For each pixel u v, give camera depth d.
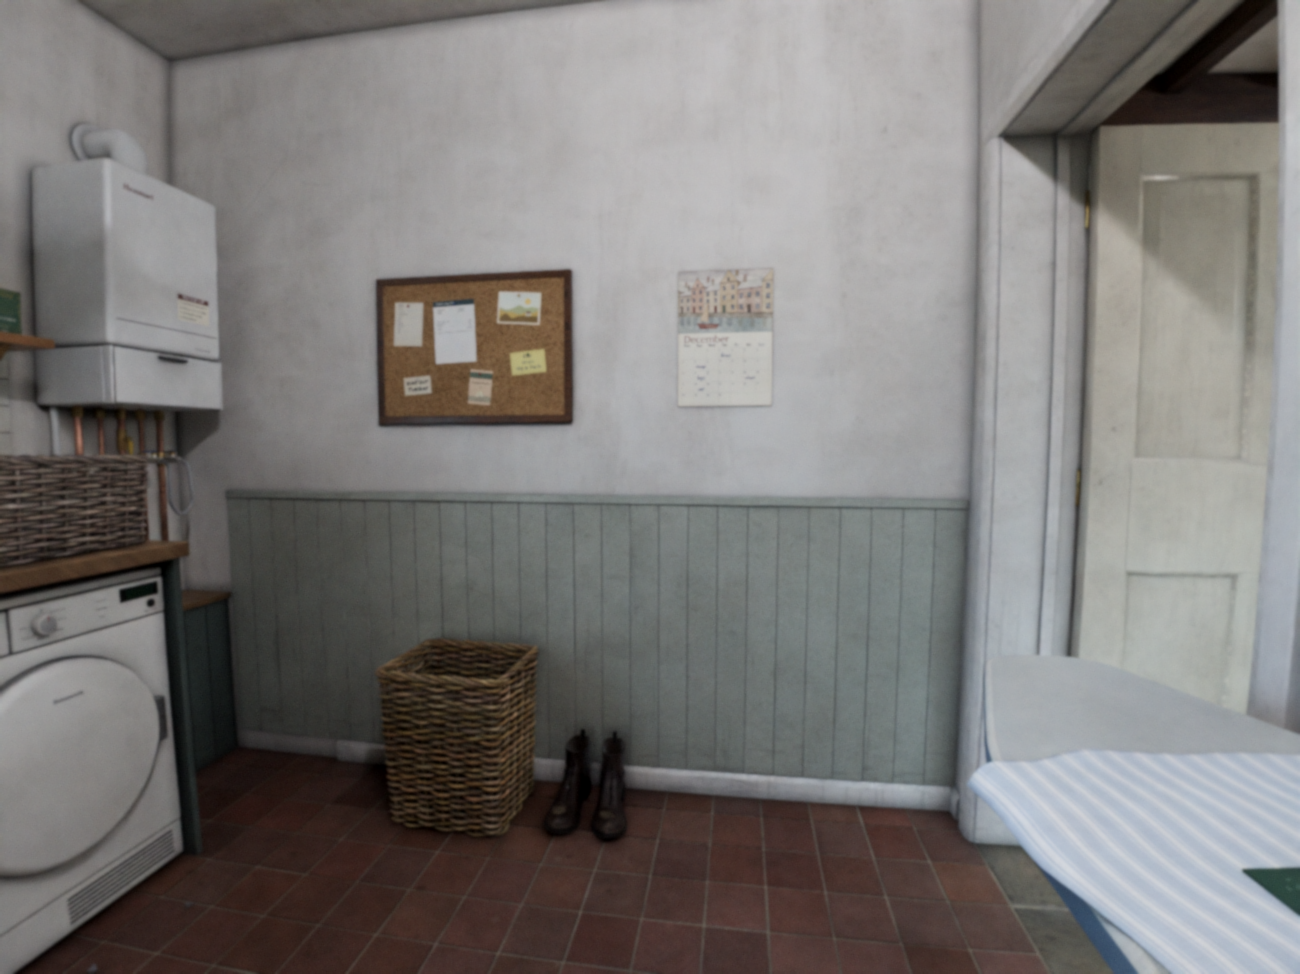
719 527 1.954
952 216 1.794
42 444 1.769
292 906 1.478
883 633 1.901
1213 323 1.510
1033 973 1.278
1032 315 1.617
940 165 1.789
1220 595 1.553
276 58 2.075
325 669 2.200
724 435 1.938
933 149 1.788
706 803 1.957
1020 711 0.637
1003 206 1.608
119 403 1.752
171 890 1.512
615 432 1.989
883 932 1.410
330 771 2.126
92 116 1.877
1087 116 1.455
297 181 2.093
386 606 2.146
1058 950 1.337
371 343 2.092
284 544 2.190
